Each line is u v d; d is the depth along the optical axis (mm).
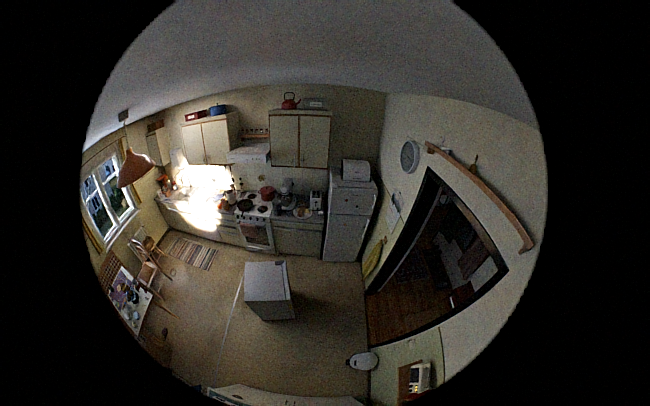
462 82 290
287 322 1686
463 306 410
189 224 2545
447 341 371
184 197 2694
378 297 2010
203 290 1852
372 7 114
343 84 1628
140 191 1878
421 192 1103
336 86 1815
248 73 773
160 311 1189
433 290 1916
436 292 1865
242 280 2181
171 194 2450
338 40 292
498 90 156
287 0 112
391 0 81
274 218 2184
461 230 1857
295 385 840
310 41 312
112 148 1013
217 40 211
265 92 1889
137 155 622
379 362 914
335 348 1357
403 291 2033
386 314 1737
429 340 518
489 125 398
